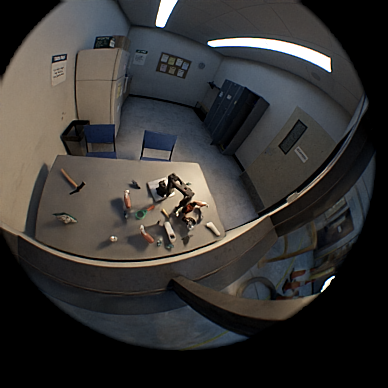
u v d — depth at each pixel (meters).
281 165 1.551
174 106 4.341
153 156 2.079
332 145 0.576
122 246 0.469
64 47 0.317
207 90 4.374
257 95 1.966
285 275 0.681
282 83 1.510
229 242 0.439
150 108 3.503
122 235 0.519
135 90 3.697
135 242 0.520
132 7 0.682
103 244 0.425
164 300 0.171
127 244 0.491
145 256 0.475
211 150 2.920
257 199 1.947
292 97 1.372
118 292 0.142
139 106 3.374
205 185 1.044
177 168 1.077
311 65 0.458
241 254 0.389
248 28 0.782
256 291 0.579
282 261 1.008
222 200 1.887
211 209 0.874
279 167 1.588
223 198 1.928
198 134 3.287
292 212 0.466
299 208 0.422
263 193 1.841
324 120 0.771
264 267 0.963
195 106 4.689
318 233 1.238
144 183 0.845
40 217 0.256
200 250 0.562
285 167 1.465
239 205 1.918
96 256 0.347
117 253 0.424
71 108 1.035
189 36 2.358
